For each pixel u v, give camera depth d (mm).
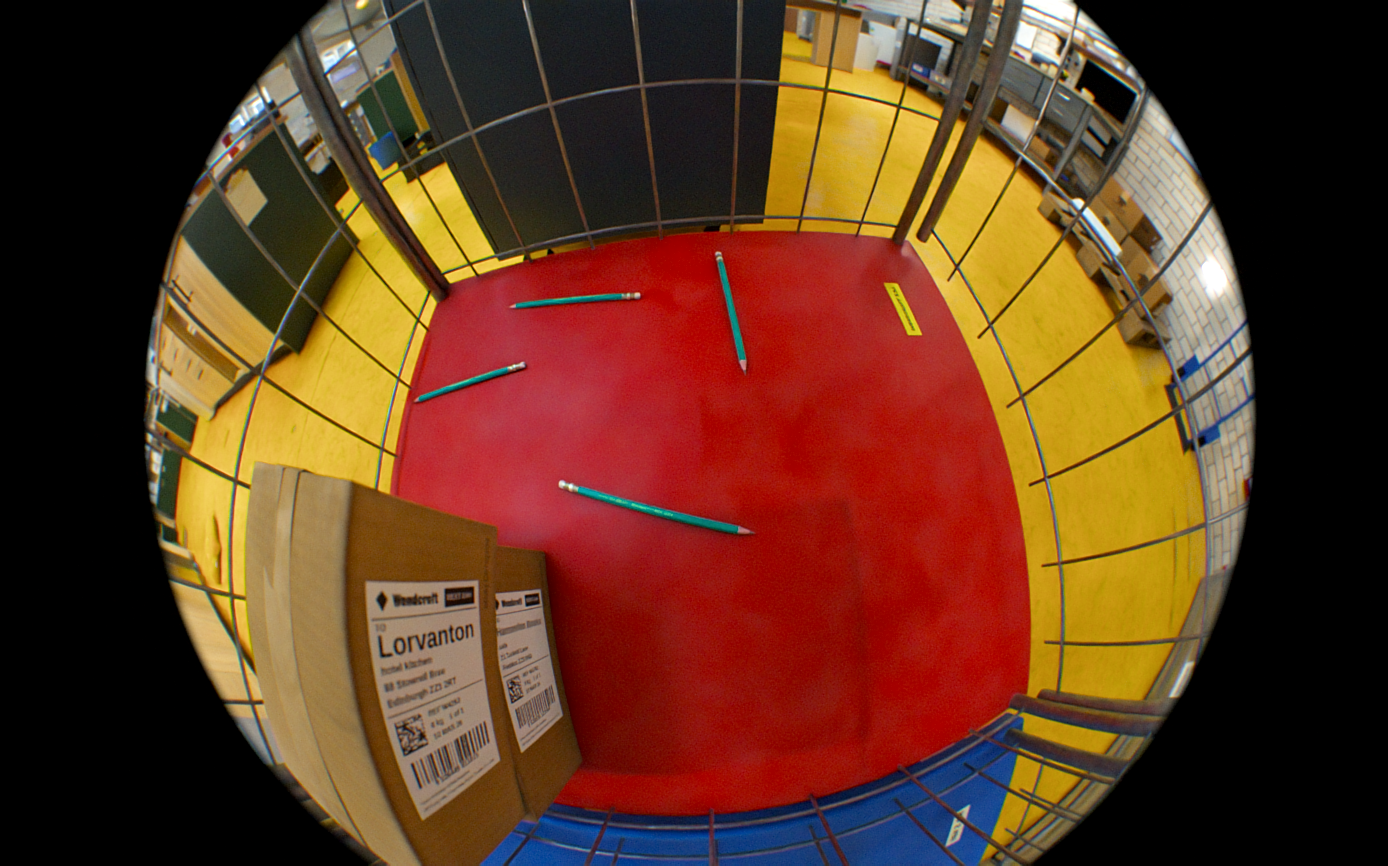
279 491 74
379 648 72
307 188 517
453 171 374
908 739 200
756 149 446
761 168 481
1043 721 255
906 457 323
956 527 290
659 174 481
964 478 310
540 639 233
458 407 358
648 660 257
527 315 407
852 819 158
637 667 254
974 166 1104
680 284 416
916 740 198
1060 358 615
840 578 281
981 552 276
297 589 59
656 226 586
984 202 924
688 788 196
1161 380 592
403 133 1473
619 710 235
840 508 307
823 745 211
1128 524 399
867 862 112
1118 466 473
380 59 2994
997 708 191
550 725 189
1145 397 557
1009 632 232
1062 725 223
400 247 317
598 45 254
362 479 524
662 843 157
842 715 224
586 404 355
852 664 246
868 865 108
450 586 130
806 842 135
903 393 352
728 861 141
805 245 446
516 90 286
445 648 112
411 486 319
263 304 463
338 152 147
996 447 322
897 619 260
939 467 317
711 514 309
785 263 430
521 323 403
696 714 234
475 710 114
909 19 1241
